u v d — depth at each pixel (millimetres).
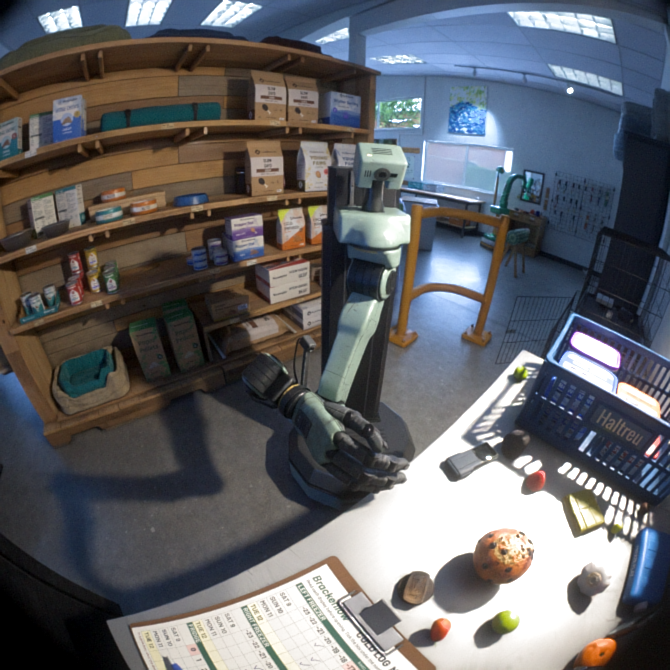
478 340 2380
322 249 975
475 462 444
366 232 743
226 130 1491
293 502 1178
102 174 1248
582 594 194
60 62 630
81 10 1293
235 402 1734
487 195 5808
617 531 254
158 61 1079
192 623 198
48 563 541
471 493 405
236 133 1673
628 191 1600
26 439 1096
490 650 167
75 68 765
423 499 404
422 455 484
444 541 335
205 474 1256
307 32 3246
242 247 1667
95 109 1051
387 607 236
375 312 835
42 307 1018
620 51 1345
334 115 1693
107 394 1362
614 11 755
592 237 4266
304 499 1197
